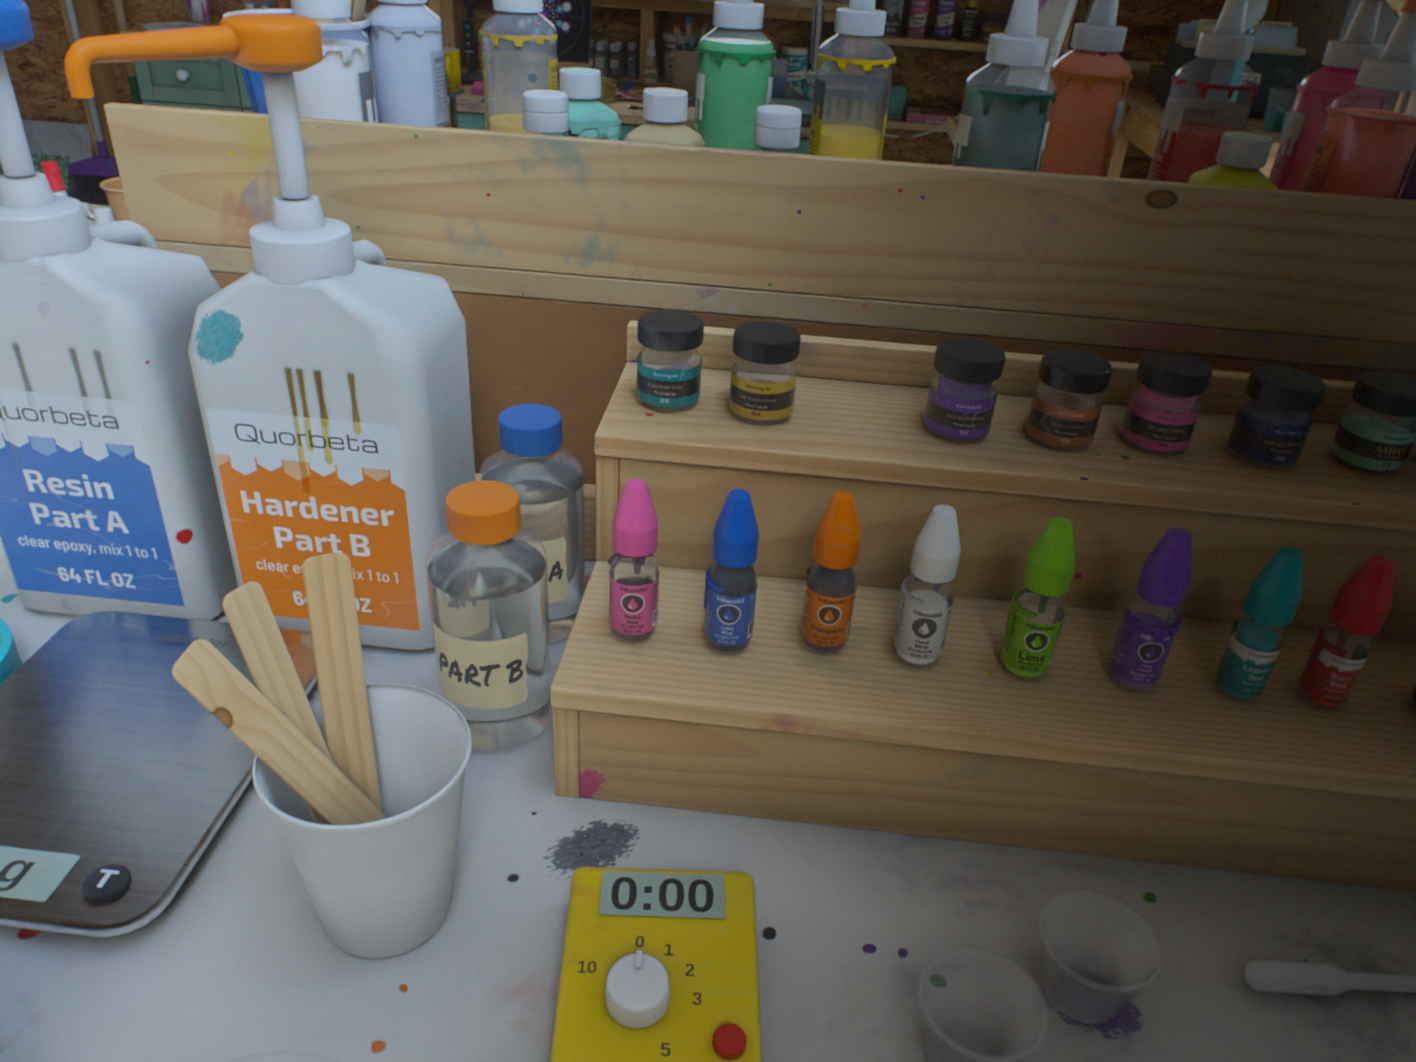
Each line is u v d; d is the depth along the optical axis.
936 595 0.495
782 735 0.476
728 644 0.492
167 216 0.663
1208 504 0.507
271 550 0.566
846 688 0.481
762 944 0.443
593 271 0.654
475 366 0.695
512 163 0.625
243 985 0.415
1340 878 0.486
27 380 0.528
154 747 0.499
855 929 0.452
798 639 0.511
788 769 0.486
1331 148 0.622
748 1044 0.381
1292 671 0.509
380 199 0.644
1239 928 0.463
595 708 0.474
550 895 0.459
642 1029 0.383
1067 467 0.517
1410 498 0.508
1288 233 0.601
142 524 0.566
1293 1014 0.428
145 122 0.634
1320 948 0.456
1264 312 0.625
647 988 0.382
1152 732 0.466
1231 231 0.604
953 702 0.476
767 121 0.642
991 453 0.526
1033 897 0.472
